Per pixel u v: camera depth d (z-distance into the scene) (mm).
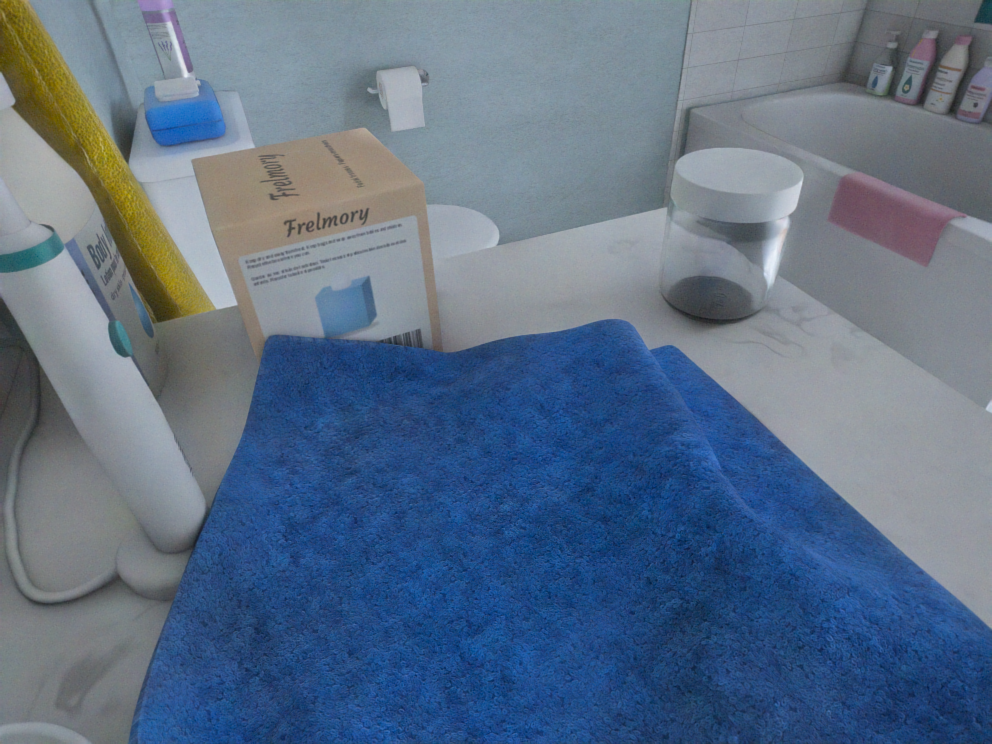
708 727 224
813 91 2179
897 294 1550
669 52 1948
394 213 339
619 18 1824
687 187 390
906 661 233
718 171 397
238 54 1513
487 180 1961
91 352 216
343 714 231
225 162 373
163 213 1036
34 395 385
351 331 369
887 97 2093
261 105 1596
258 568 284
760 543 259
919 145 2003
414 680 246
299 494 322
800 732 220
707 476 289
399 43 1636
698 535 272
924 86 1988
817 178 1667
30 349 374
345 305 358
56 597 281
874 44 2129
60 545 310
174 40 1151
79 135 463
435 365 400
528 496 317
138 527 296
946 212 1385
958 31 1877
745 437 344
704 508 277
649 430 325
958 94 1924
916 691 227
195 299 566
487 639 259
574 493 318
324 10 1529
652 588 269
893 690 228
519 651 254
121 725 242
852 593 248
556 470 330
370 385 384
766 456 333
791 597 245
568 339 392
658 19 1872
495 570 284
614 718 233
